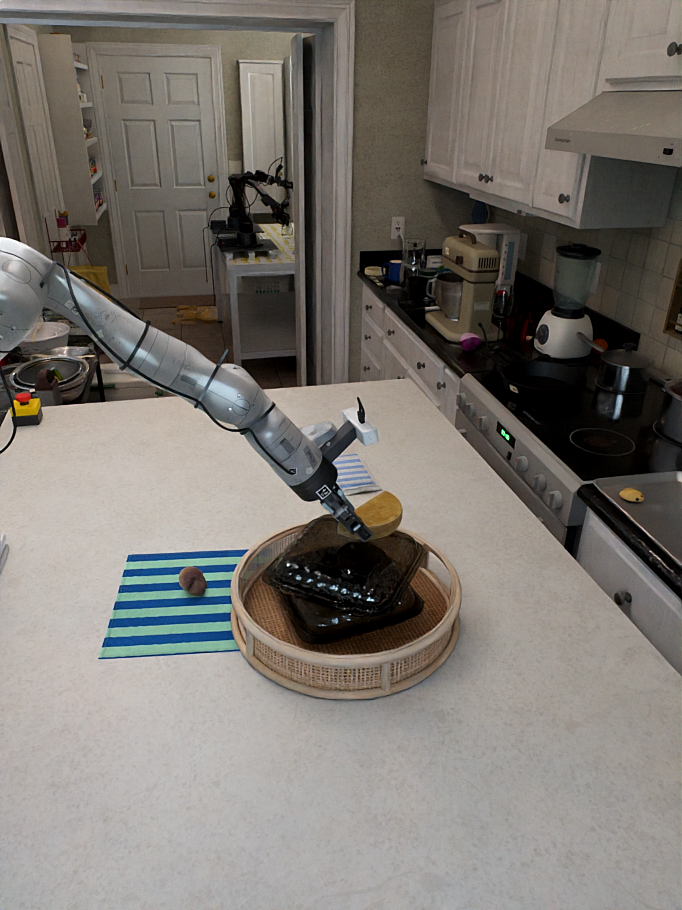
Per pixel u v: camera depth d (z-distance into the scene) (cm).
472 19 271.7
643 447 178.8
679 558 135.3
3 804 88.0
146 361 86.8
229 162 624.7
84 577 129.9
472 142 281.7
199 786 90.6
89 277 478.7
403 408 203.3
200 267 663.1
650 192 212.6
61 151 514.7
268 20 307.1
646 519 147.9
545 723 100.5
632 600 146.4
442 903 77.7
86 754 94.9
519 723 100.4
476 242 254.9
